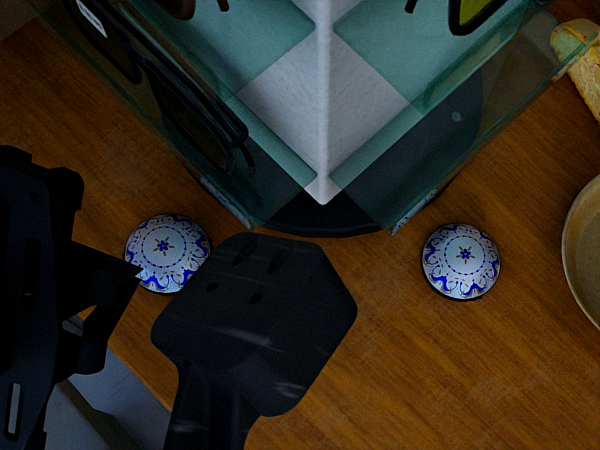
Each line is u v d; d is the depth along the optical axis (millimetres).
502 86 465
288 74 267
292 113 294
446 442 403
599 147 462
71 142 423
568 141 461
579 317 431
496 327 424
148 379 394
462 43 336
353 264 424
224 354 161
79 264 284
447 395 410
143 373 395
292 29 236
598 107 456
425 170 430
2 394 273
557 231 444
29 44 436
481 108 449
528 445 408
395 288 423
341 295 178
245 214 416
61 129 425
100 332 313
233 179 416
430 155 432
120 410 959
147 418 960
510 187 448
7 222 257
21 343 261
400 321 418
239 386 163
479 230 422
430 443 402
